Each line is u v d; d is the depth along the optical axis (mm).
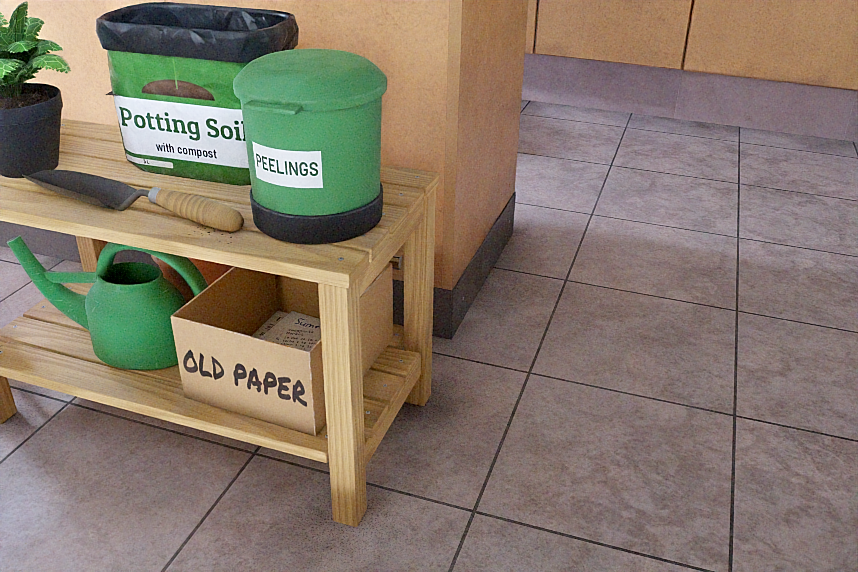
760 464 1156
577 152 2229
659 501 1090
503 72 1447
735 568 992
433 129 1241
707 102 2452
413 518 1056
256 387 1009
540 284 1594
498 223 1622
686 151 2256
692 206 1932
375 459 1152
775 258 1709
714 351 1403
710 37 2301
